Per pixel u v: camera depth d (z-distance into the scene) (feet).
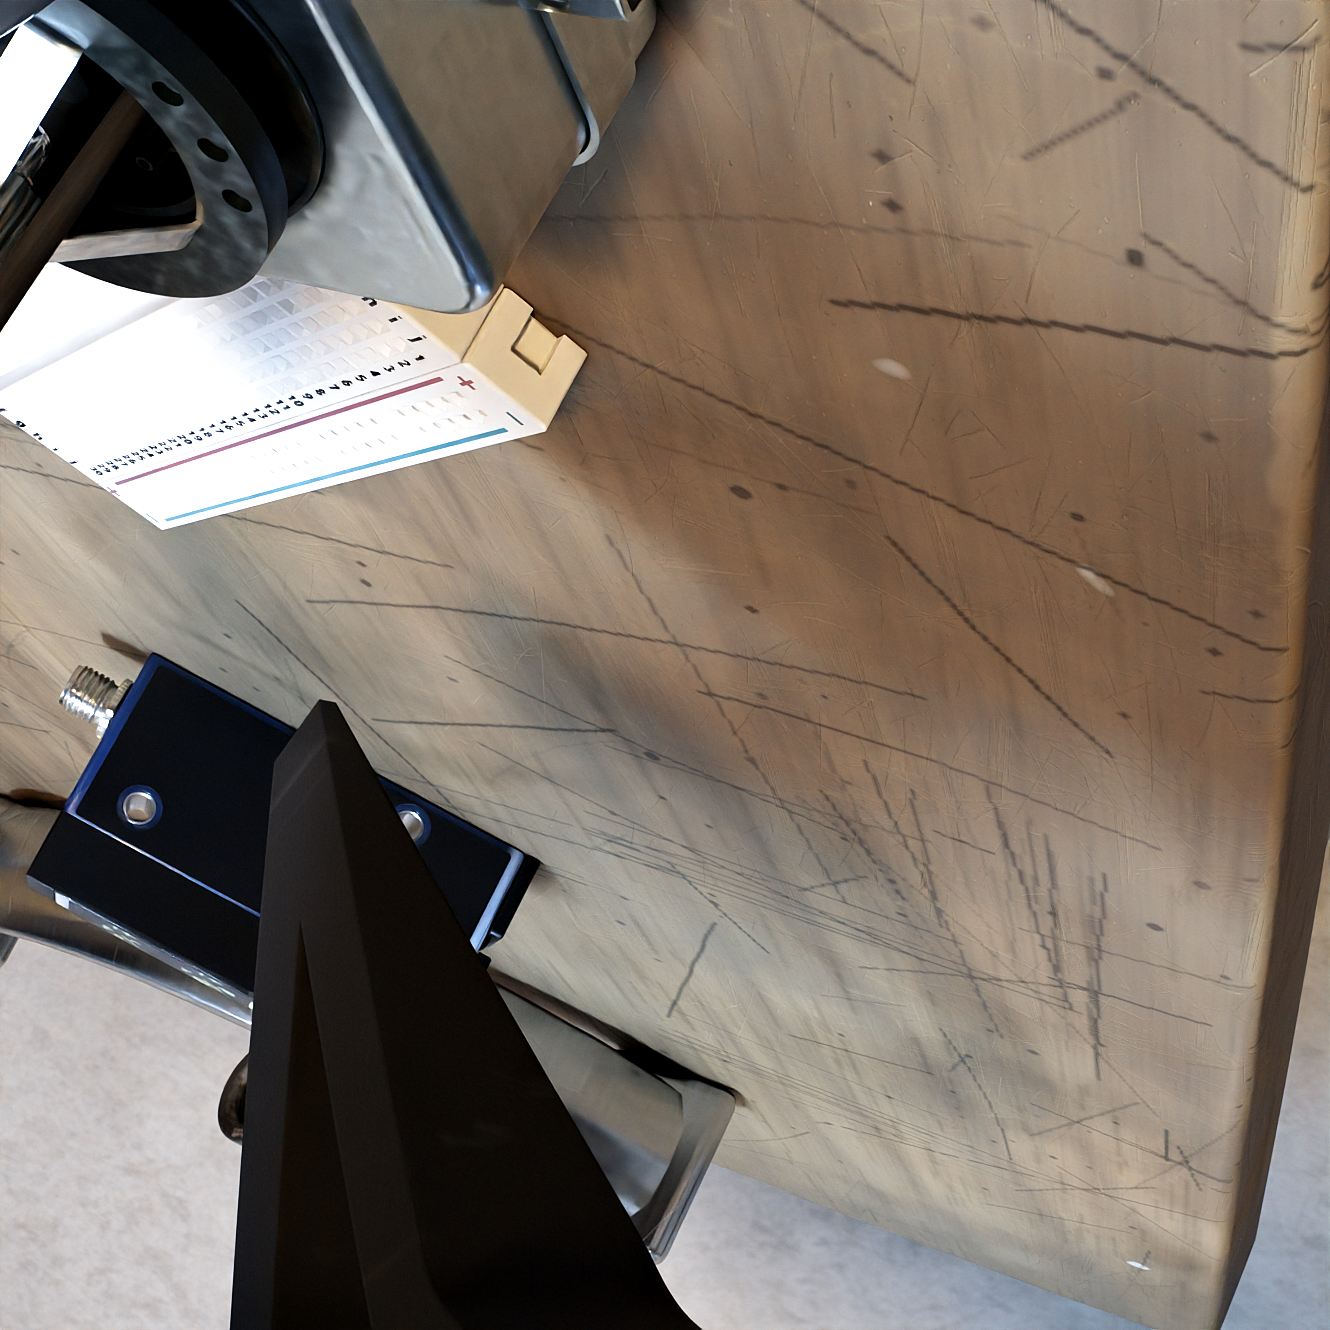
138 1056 2.002
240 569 0.875
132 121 0.353
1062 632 0.603
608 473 0.640
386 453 0.628
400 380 0.578
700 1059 1.360
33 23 0.328
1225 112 0.381
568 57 0.390
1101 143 0.406
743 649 0.717
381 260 0.398
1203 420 0.476
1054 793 0.711
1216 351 0.450
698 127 0.460
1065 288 0.455
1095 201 0.423
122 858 1.022
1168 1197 1.162
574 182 0.502
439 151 0.366
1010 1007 0.957
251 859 1.040
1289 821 0.680
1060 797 0.711
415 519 0.741
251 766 1.051
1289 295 0.422
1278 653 0.559
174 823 1.033
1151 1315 1.527
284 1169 0.529
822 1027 1.142
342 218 0.389
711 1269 1.788
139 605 0.990
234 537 0.842
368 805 0.547
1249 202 0.401
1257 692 0.582
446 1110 0.484
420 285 0.400
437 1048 0.497
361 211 0.384
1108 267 0.441
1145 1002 0.868
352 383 0.594
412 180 0.367
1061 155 0.415
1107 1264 1.414
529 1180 0.480
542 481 0.666
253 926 1.032
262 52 0.348
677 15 0.427
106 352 0.652
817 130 0.443
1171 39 0.370
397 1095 0.480
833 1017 1.112
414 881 0.535
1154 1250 1.309
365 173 0.371
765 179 0.468
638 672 0.780
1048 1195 1.289
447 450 0.607
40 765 1.467
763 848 0.903
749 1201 1.809
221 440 0.677
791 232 0.482
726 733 0.797
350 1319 0.528
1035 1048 1.001
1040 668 0.630
